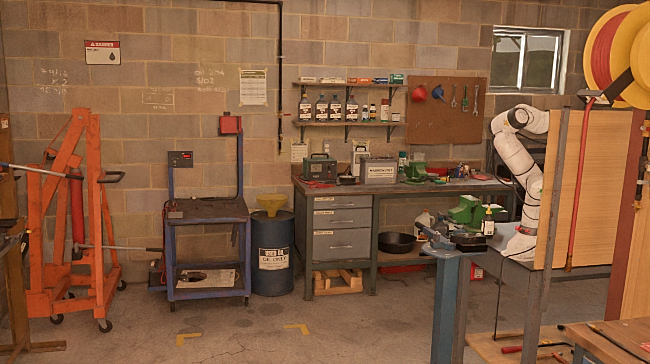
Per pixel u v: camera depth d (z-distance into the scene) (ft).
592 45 5.957
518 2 15.103
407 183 13.465
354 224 13.173
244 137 14.008
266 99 13.942
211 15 13.199
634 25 5.594
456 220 9.137
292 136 14.311
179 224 11.703
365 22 14.157
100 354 10.423
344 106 14.486
